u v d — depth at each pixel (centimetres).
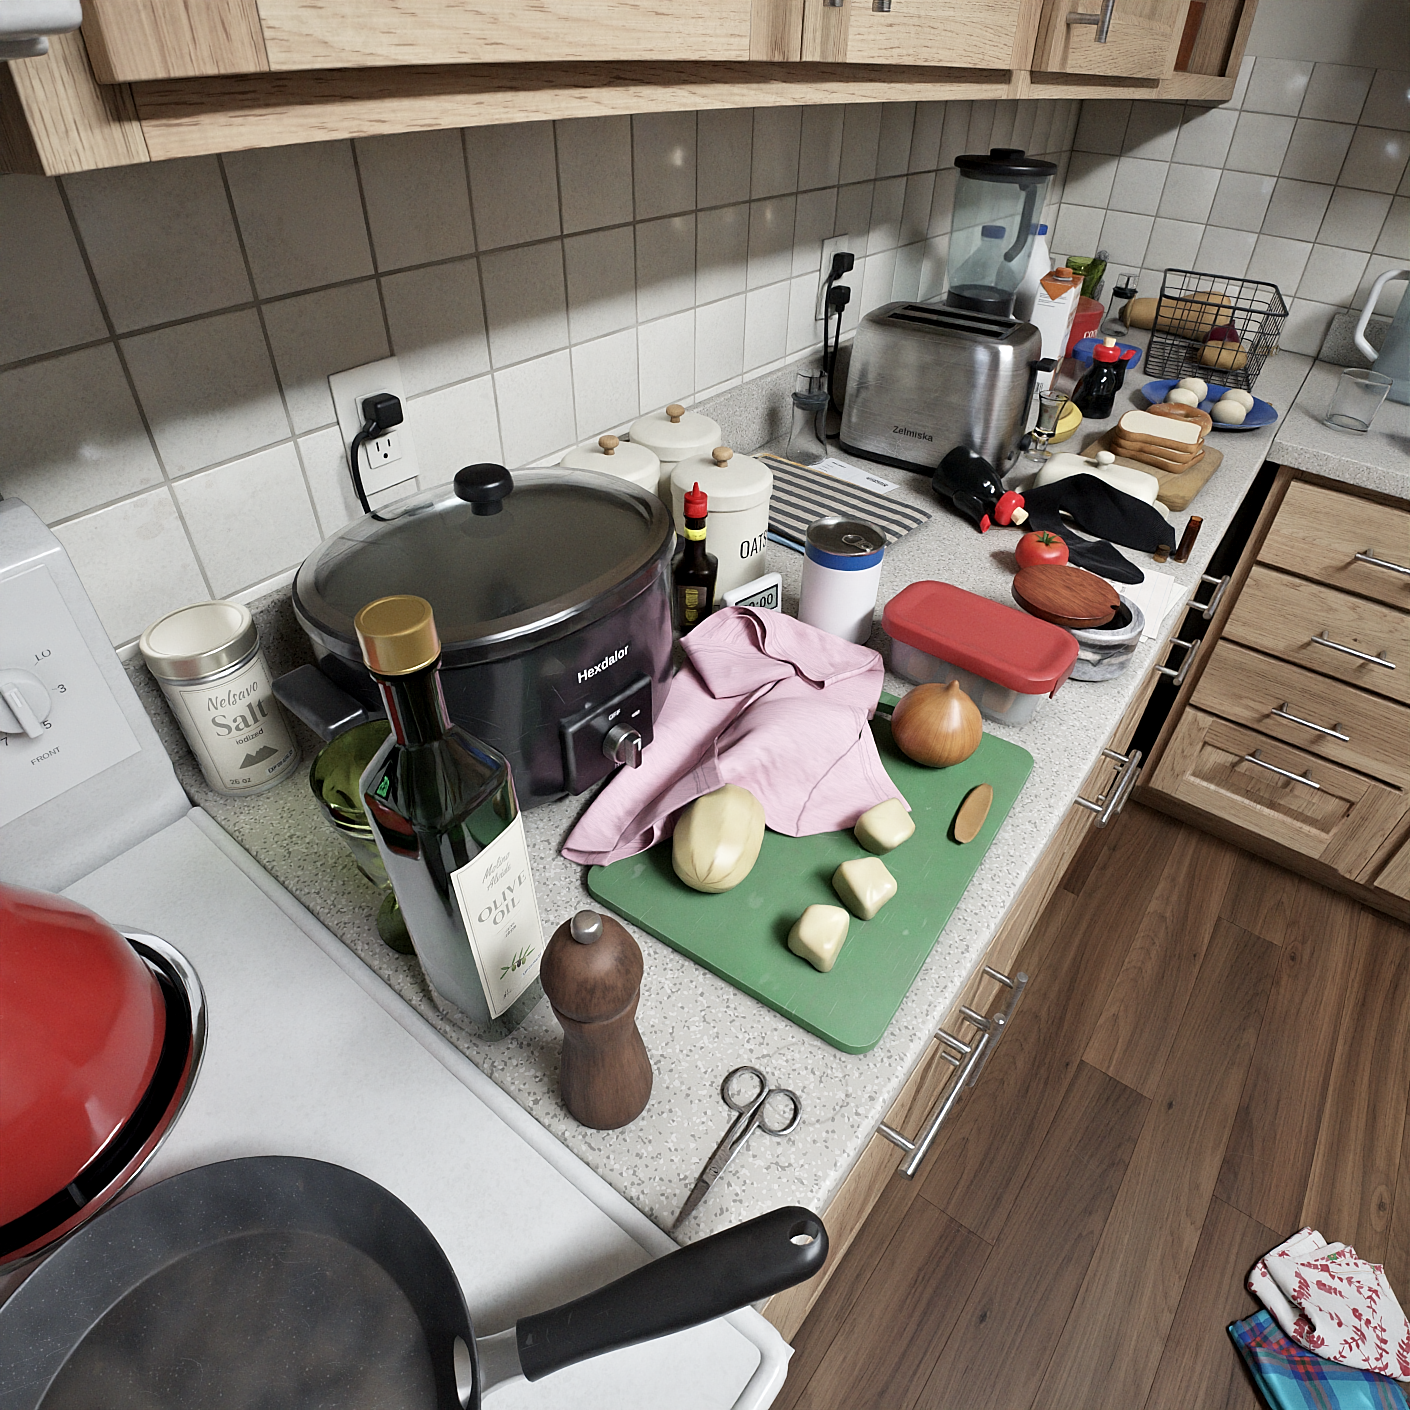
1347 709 146.0
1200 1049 145.5
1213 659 157.5
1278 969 158.2
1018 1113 137.0
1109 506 101.1
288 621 72.8
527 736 58.7
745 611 79.4
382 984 53.5
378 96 34.3
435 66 35.6
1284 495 137.8
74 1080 41.3
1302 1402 100.4
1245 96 155.9
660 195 89.9
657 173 88.2
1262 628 148.9
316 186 61.4
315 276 64.3
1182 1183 127.5
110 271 53.1
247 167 57.1
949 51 64.7
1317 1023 149.0
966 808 64.6
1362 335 150.9
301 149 59.4
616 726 63.2
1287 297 168.7
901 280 141.3
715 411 110.7
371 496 76.9
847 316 131.9
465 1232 42.3
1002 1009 89.3
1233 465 122.4
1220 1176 128.1
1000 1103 138.4
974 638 73.9
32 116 25.5
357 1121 46.7
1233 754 164.9
